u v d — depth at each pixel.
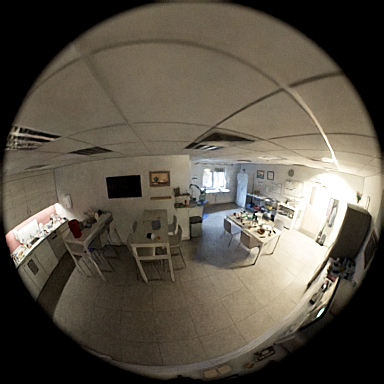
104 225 2.405
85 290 0.943
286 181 3.641
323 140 0.426
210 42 0.101
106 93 0.239
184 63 0.180
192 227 3.326
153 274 1.926
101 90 0.208
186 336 0.675
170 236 2.341
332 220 1.577
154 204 2.807
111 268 1.803
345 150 0.315
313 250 1.816
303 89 0.146
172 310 1.153
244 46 0.091
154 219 2.301
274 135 0.722
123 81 0.209
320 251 1.624
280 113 0.372
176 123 0.691
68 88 0.100
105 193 2.365
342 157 0.483
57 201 1.788
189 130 0.856
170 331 0.745
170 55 0.144
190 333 0.732
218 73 0.218
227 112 0.498
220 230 3.809
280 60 0.089
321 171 2.089
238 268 2.078
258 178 5.259
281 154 1.533
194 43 0.108
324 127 0.277
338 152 0.445
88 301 0.752
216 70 0.205
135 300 1.213
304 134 0.507
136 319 0.838
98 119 0.413
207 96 0.364
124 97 0.304
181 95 0.358
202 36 0.082
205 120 0.636
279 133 0.647
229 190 6.758
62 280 0.762
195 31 0.066
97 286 1.190
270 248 2.542
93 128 0.512
